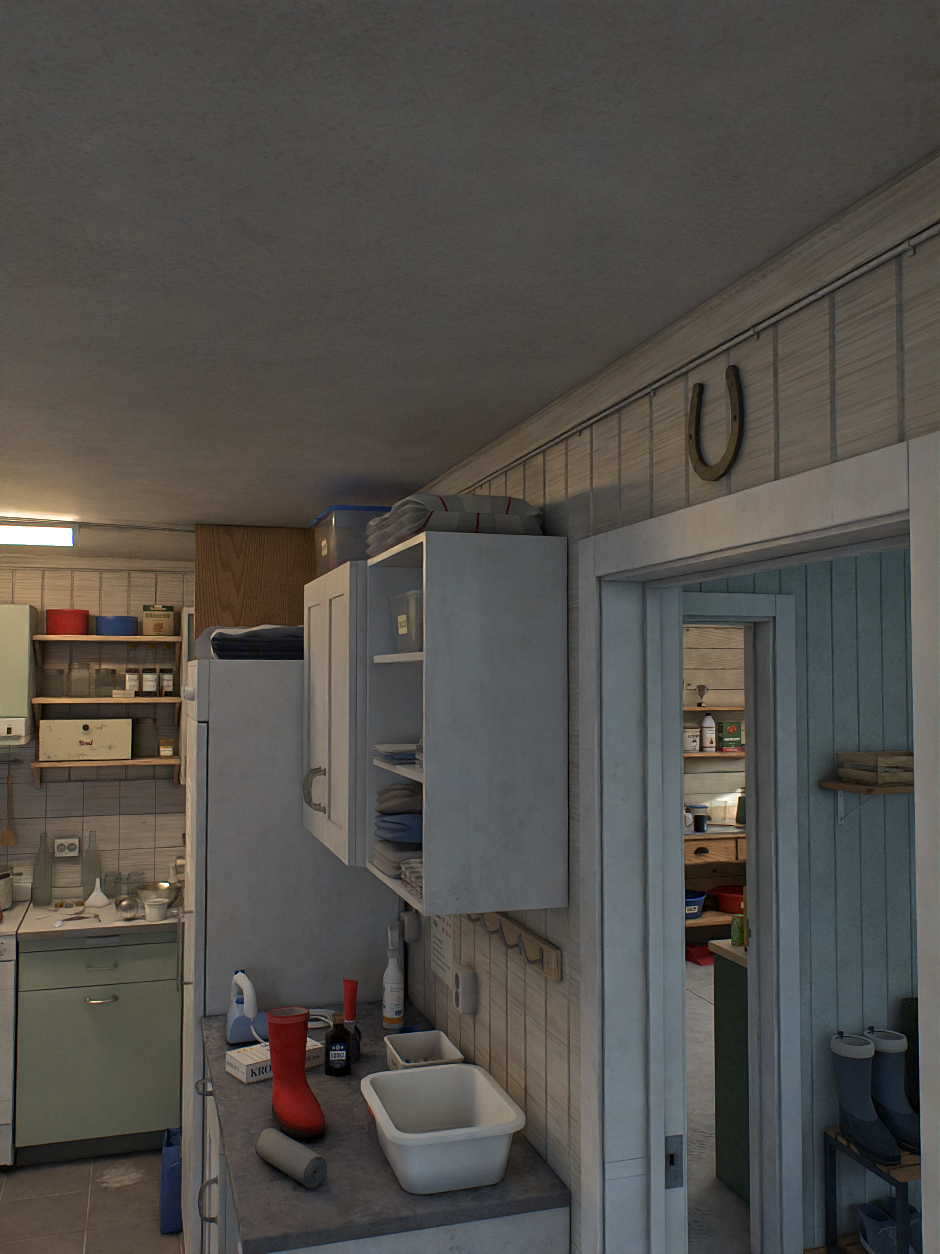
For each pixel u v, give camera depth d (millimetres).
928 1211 1089
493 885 1982
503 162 1079
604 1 822
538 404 2043
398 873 2198
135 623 4597
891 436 1175
